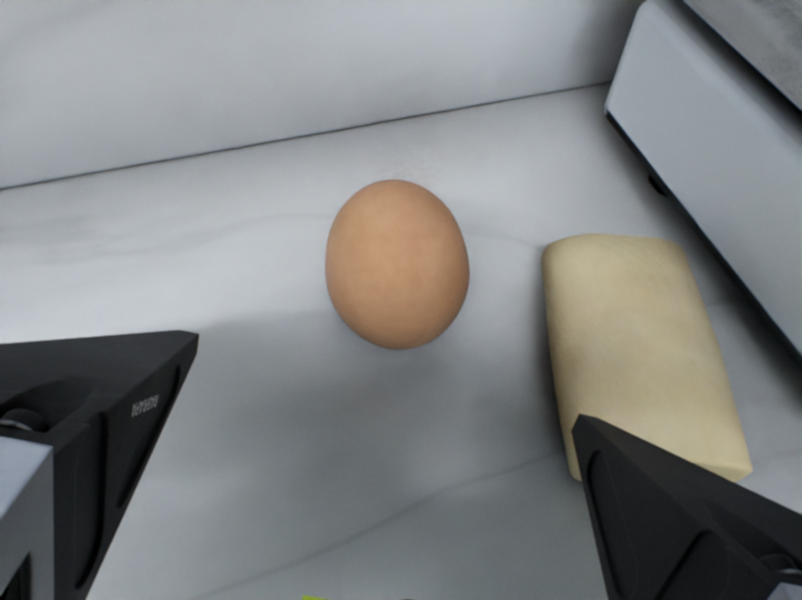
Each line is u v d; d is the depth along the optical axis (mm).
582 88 301
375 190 171
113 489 93
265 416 190
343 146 268
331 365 202
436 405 195
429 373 202
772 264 192
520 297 223
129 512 171
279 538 169
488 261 232
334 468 182
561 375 185
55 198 241
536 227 244
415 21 245
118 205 241
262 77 241
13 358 93
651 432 167
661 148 231
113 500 95
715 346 188
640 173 266
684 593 93
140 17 211
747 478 186
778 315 194
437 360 205
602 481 125
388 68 257
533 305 221
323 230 238
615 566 113
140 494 175
